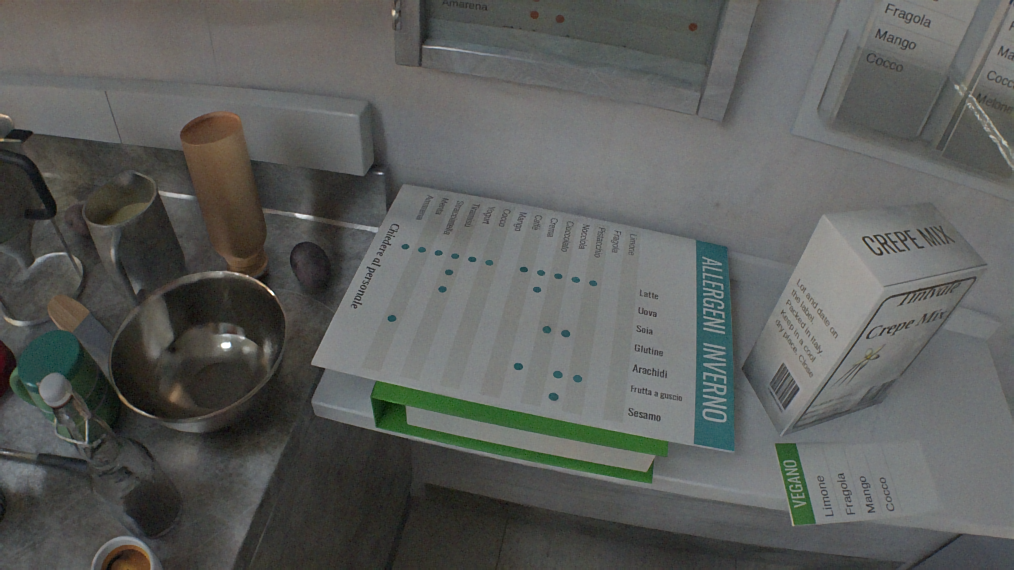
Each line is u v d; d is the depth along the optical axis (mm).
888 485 622
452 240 746
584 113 714
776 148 686
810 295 582
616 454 604
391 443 1170
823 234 549
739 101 656
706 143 705
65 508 568
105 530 560
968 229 688
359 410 655
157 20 712
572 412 600
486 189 825
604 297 702
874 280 494
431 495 1536
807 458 643
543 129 741
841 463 640
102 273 796
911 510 600
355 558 1042
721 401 618
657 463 636
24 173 630
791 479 625
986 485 625
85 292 770
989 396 717
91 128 815
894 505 605
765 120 664
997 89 518
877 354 582
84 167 908
